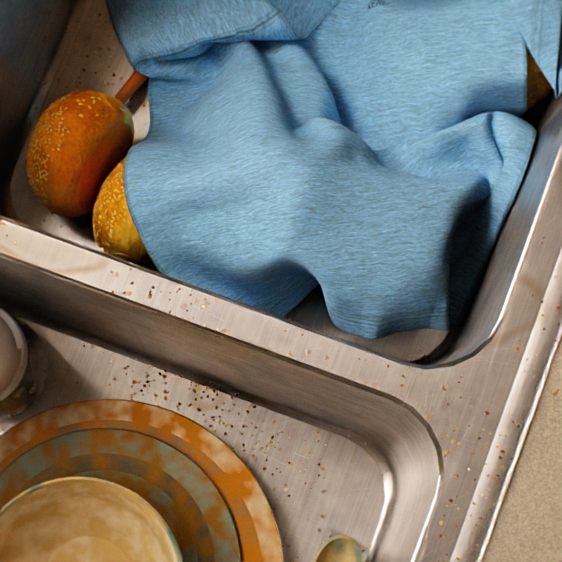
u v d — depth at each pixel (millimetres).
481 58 1060
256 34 1113
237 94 1066
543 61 1047
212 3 1119
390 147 1095
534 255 940
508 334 931
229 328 934
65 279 943
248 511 1075
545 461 919
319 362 929
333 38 1154
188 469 1079
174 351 1050
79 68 1155
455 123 1079
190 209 1025
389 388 926
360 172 1019
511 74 1055
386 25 1101
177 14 1124
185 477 1079
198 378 1110
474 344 978
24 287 1022
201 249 1036
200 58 1137
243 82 1073
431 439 924
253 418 1106
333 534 1091
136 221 1035
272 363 956
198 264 1050
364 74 1117
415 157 1080
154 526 1037
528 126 1084
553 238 941
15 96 1107
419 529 928
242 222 1013
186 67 1132
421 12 1088
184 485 1078
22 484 1079
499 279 1002
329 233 1001
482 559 910
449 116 1074
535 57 1049
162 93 1146
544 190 952
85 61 1156
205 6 1119
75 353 1116
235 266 1030
